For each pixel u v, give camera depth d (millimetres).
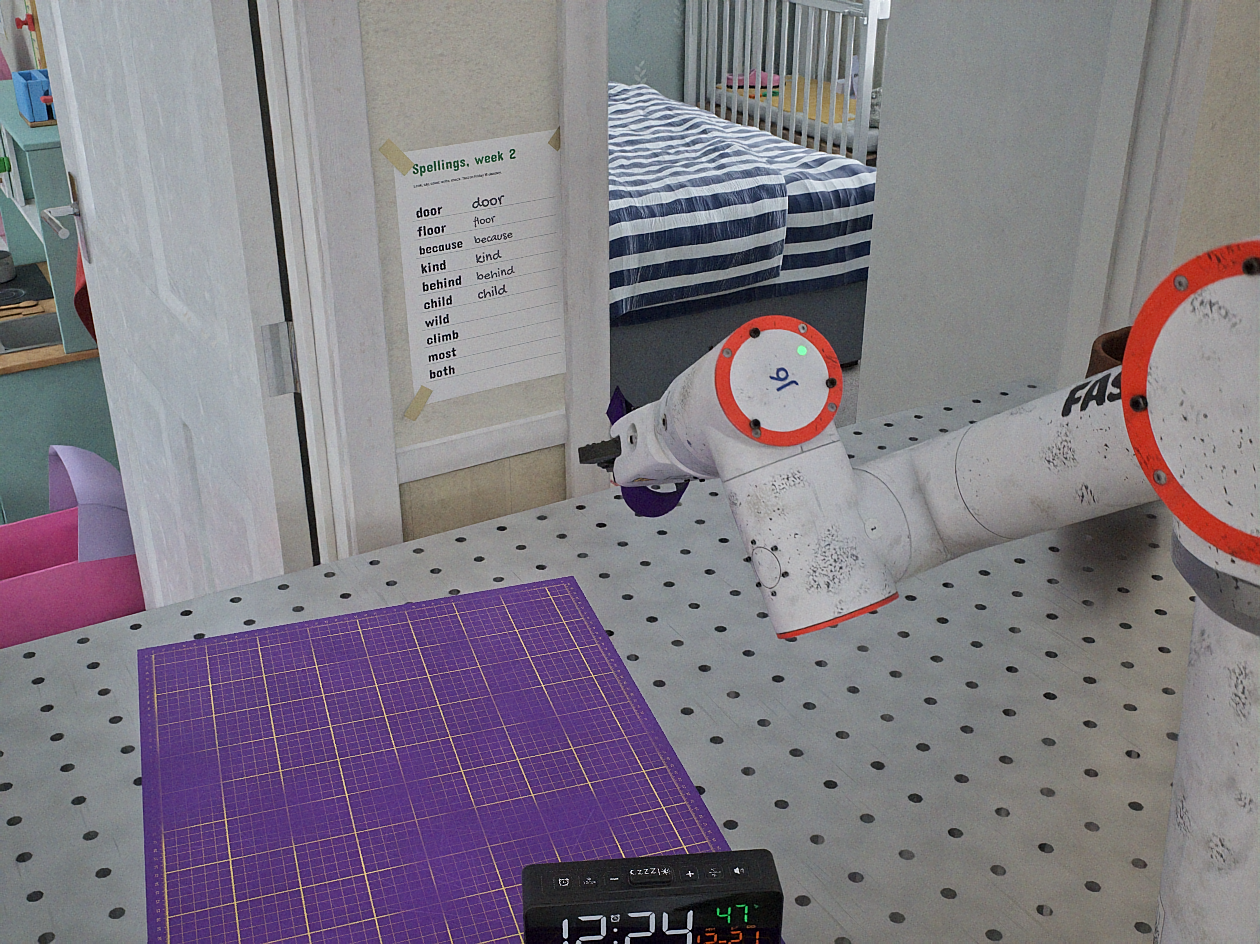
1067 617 1442
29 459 3080
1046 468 781
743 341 830
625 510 1650
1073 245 2440
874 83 6249
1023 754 1243
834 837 1147
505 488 1745
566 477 1787
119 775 1219
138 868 1116
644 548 1570
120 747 1254
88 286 2430
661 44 6238
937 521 866
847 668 1361
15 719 1291
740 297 3945
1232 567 513
